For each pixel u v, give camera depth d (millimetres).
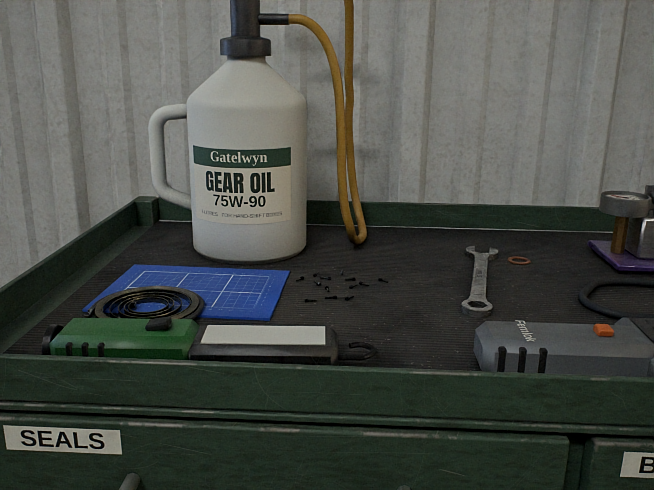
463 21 887
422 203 889
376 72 914
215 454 447
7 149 971
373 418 433
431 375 420
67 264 678
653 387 414
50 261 640
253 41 699
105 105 949
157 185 770
